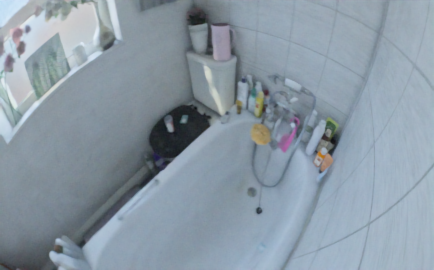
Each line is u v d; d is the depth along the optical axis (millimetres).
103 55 662
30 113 396
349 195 290
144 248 709
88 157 808
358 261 128
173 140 991
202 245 857
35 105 440
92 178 878
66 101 576
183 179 804
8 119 312
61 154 631
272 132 778
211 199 1047
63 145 631
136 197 670
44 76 473
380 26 289
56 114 543
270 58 803
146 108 1059
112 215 1069
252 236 870
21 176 383
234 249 831
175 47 1020
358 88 502
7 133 288
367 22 330
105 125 845
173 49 1016
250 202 1017
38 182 505
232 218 957
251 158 1118
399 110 156
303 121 847
